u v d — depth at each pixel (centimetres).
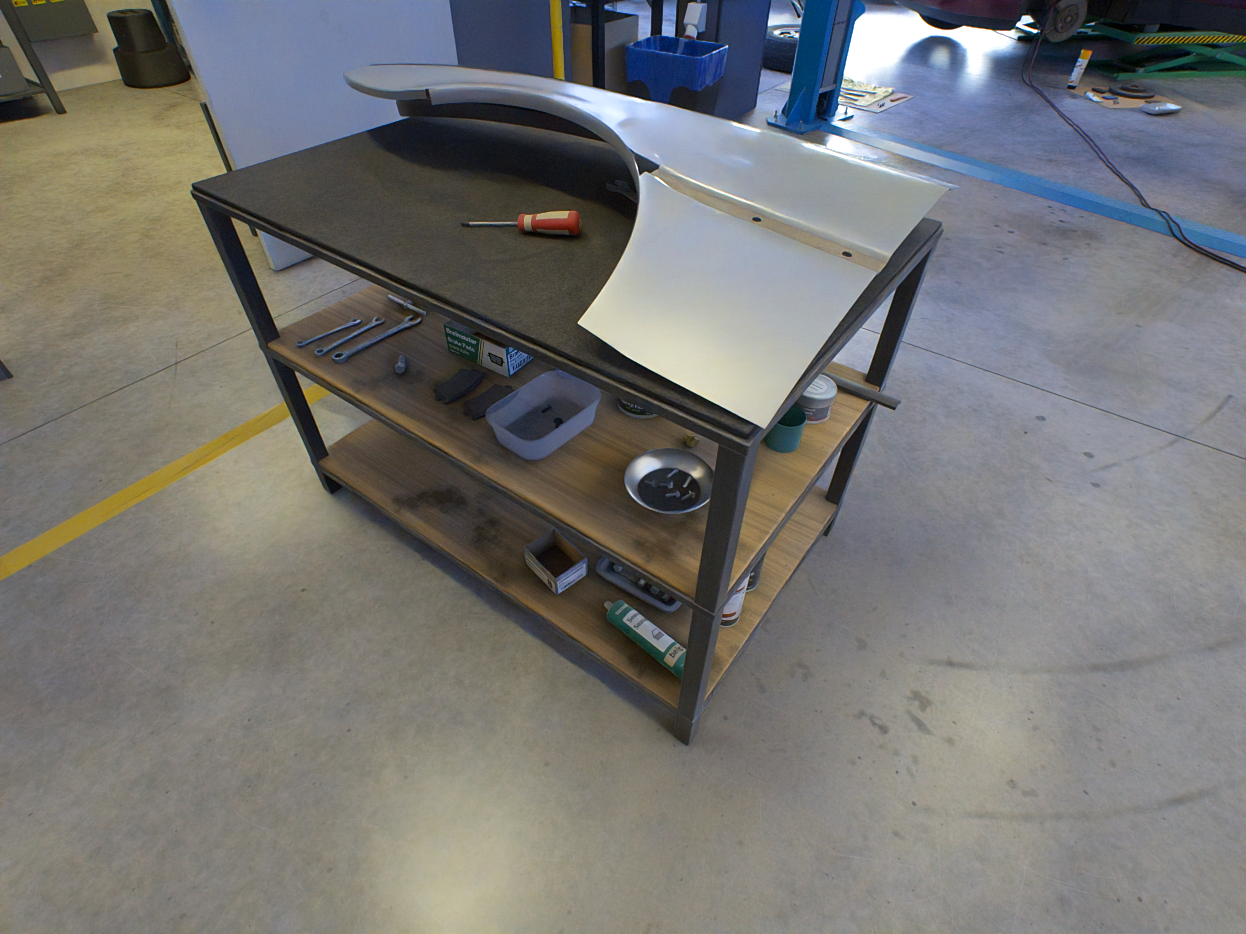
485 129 141.7
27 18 401.6
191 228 287.4
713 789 119.9
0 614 144.8
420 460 164.8
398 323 146.1
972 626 145.6
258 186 117.2
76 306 239.0
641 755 124.2
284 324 232.0
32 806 116.4
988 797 119.5
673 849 112.7
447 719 128.8
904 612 148.1
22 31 372.3
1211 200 324.5
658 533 102.7
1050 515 170.1
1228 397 207.8
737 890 108.4
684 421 74.1
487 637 142.1
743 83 402.6
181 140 369.5
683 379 73.9
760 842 113.6
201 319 233.7
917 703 132.4
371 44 250.3
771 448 117.0
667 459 111.2
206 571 153.9
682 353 75.2
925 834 114.9
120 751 123.5
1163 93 464.4
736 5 361.2
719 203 88.6
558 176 122.5
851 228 83.6
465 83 112.0
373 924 104.4
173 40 469.7
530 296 90.2
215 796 118.0
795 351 73.1
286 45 226.6
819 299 76.6
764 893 108.1
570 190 117.6
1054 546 162.6
